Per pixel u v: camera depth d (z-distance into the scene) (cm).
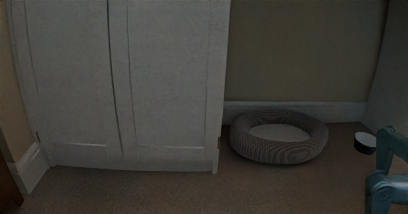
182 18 55.4
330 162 83.6
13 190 50.7
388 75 95.2
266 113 101.2
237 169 80.1
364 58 103.1
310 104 109.6
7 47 50.9
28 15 50.2
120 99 61.9
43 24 51.9
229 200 66.2
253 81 103.7
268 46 97.6
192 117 66.7
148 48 57.7
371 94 108.2
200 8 54.7
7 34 50.2
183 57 59.4
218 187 71.4
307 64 102.3
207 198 66.7
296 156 77.4
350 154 88.3
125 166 75.1
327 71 104.5
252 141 79.6
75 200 60.0
